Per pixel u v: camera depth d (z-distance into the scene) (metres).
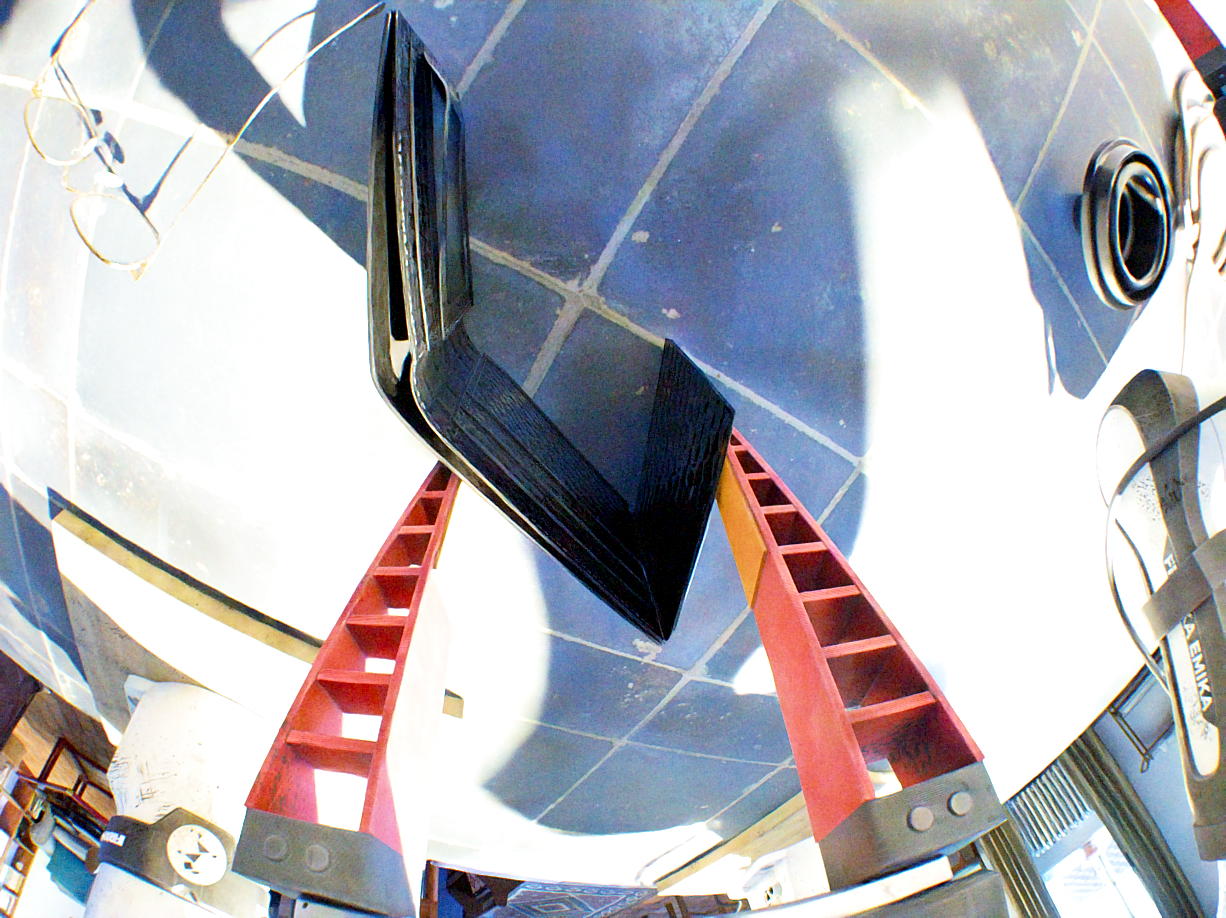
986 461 0.257
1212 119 0.136
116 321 0.164
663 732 0.328
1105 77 0.147
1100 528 0.312
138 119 0.125
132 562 0.213
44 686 0.915
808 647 0.088
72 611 0.215
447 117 0.113
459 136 0.158
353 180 0.162
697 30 0.149
